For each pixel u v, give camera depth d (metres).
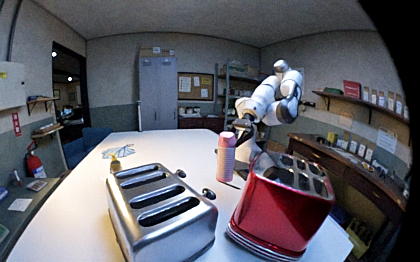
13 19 0.349
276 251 0.259
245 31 1.560
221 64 2.209
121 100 2.317
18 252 0.246
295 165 0.330
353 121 0.669
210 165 0.868
